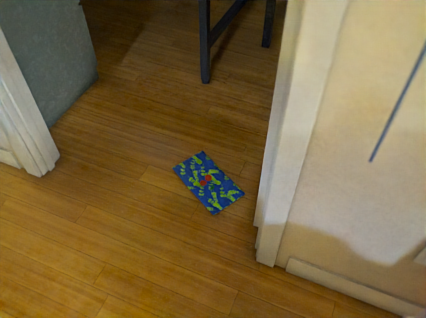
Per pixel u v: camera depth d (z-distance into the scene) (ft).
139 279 4.042
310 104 2.368
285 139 2.670
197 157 5.039
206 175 4.893
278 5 7.686
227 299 3.916
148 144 5.263
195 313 3.824
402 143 2.362
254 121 5.570
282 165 2.878
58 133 5.379
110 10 7.501
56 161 5.055
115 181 4.856
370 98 2.224
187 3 7.701
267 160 3.517
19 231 4.390
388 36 1.929
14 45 4.443
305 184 3.001
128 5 7.629
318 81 2.226
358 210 2.975
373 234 3.115
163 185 4.824
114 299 3.905
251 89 6.025
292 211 3.328
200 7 5.129
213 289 3.981
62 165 5.013
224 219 4.517
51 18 4.847
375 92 2.183
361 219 3.039
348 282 3.763
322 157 2.718
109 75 6.213
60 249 4.252
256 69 6.352
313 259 3.766
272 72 6.305
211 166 4.960
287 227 3.539
